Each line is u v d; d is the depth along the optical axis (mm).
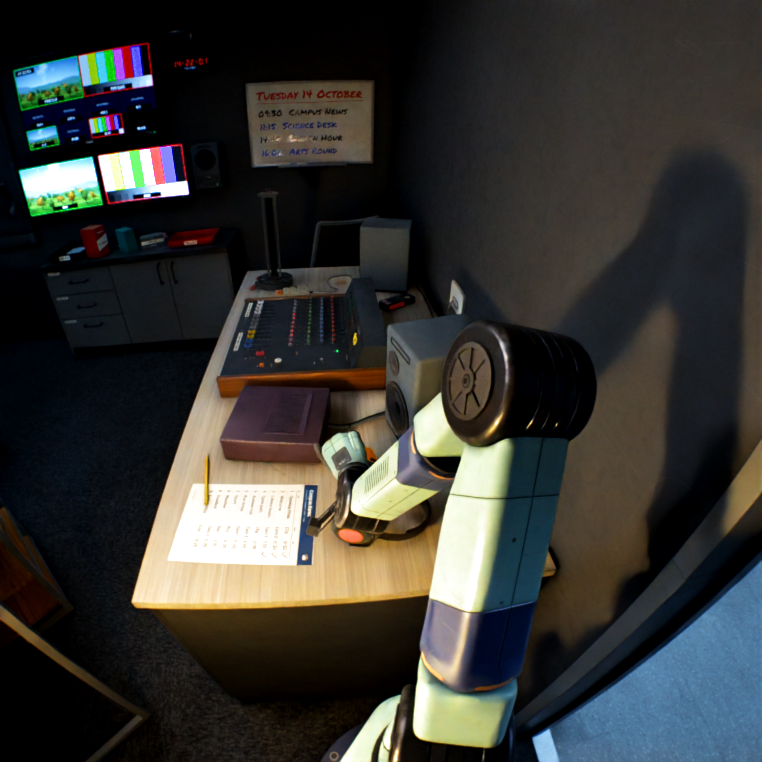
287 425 1014
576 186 664
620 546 602
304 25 2070
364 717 1127
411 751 323
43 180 2267
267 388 1134
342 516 608
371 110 2415
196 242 2456
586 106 593
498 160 977
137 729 1026
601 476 659
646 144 479
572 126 643
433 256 1727
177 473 966
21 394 2393
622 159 534
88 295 2473
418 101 1749
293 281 1936
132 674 1167
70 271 2358
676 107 412
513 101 847
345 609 776
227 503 901
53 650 723
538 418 301
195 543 811
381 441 1081
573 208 684
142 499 1789
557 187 726
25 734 935
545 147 746
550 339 319
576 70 597
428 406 416
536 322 872
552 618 819
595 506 676
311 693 1120
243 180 2585
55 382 2513
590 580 683
